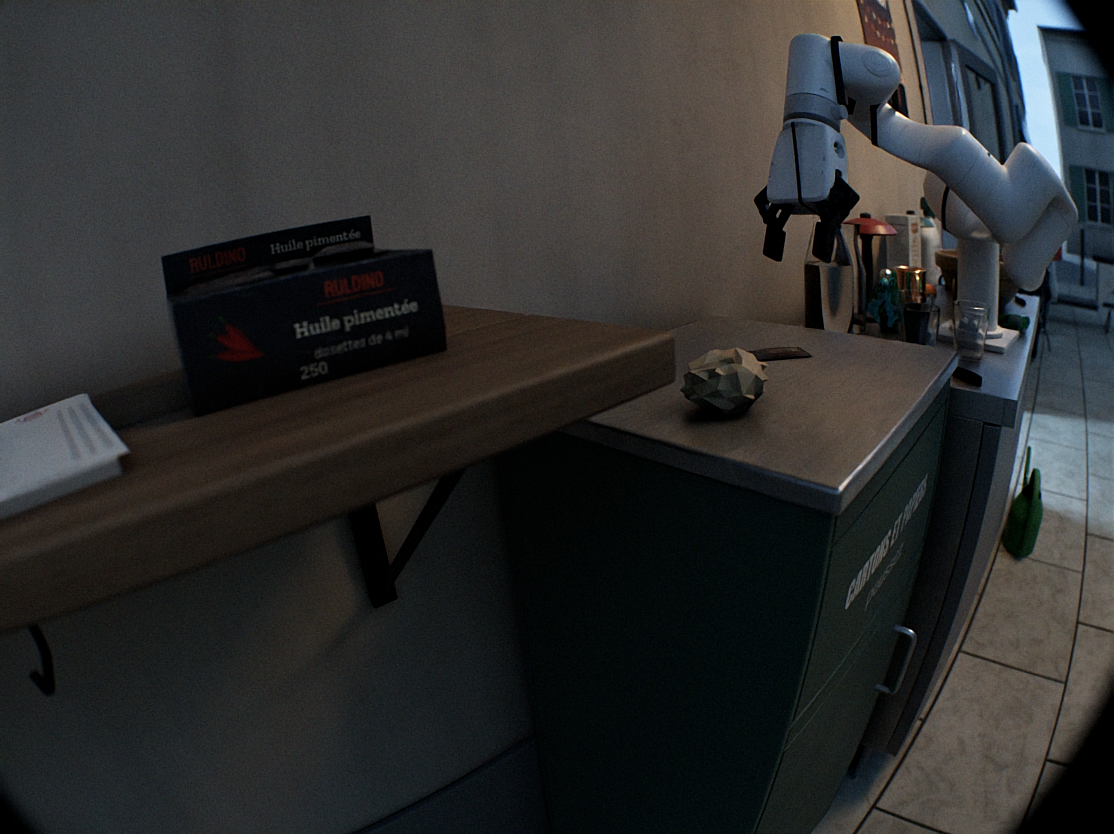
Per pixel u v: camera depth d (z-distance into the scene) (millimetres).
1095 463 1853
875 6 1387
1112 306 3704
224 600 518
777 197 666
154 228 430
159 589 473
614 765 664
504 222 659
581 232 732
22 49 301
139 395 386
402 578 649
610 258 771
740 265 970
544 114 667
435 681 702
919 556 680
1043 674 991
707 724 513
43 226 362
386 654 649
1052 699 895
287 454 248
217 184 459
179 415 323
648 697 576
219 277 380
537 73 650
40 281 369
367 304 363
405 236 587
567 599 644
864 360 610
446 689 715
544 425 329
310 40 479
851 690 586
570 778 768
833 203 625
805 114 621
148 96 398
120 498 212
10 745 349
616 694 619
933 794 831
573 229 723
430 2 546
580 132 705
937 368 554
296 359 343
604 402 356
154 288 440
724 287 947
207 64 424
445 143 595
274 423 291
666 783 589
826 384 551
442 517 671
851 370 582
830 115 609
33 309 369
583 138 710
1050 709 870
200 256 394
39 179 350
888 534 509
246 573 531
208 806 511
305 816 600
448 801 733
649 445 484
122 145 394
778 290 1069
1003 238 583
